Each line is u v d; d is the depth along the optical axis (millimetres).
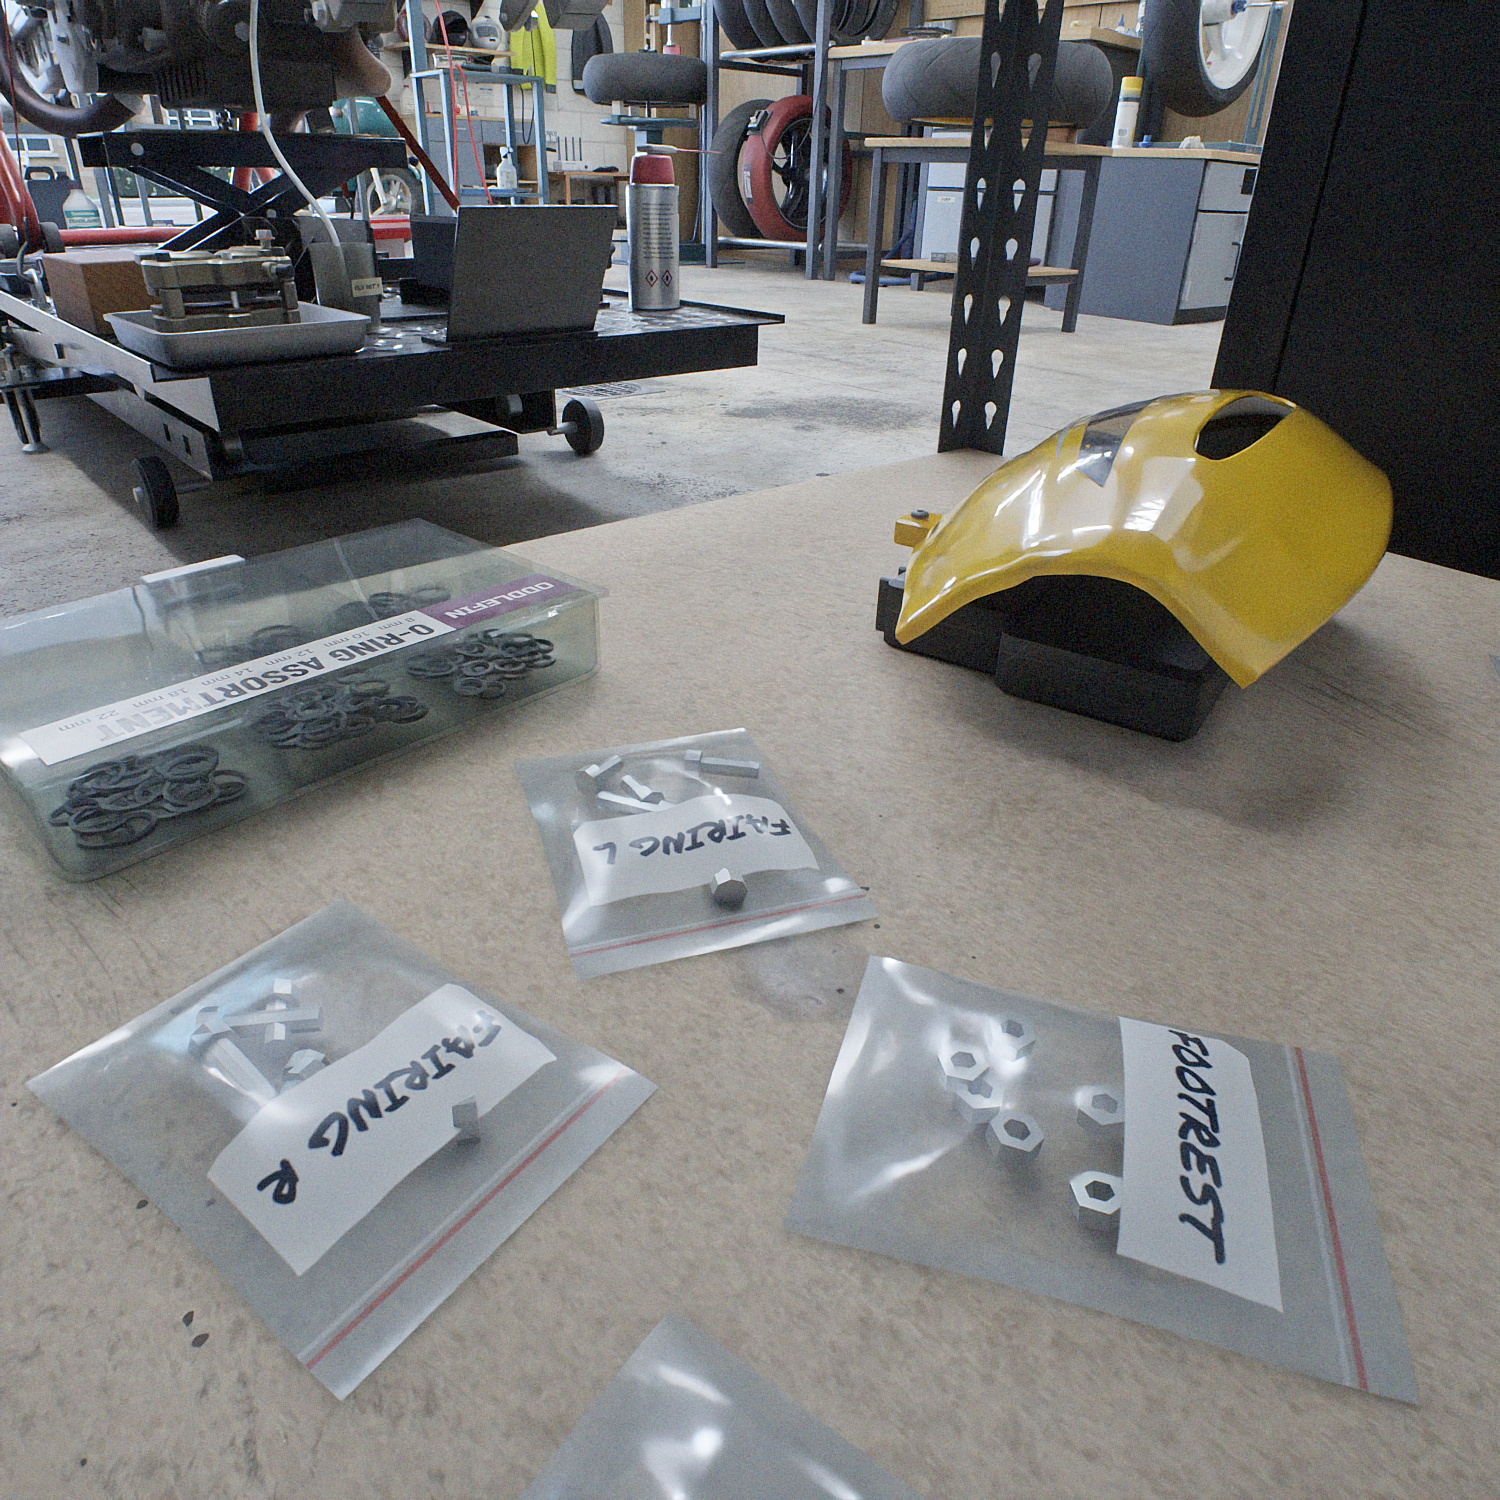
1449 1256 194
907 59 2601
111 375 1349
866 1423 166
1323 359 736
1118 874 303
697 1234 196
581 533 579
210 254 905
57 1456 156
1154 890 297
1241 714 399
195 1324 177
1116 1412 168
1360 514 369
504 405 1456
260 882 289
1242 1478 159
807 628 464
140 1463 156
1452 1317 183
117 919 273
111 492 1307
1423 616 500
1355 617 496
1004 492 393
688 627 461
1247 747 375
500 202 7926
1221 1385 172
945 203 3854
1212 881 301
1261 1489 157
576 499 1314
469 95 7745
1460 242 650
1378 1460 161
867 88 4625
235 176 2033
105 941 265
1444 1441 163
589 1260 190
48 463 1434
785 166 4610
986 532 374
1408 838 324
